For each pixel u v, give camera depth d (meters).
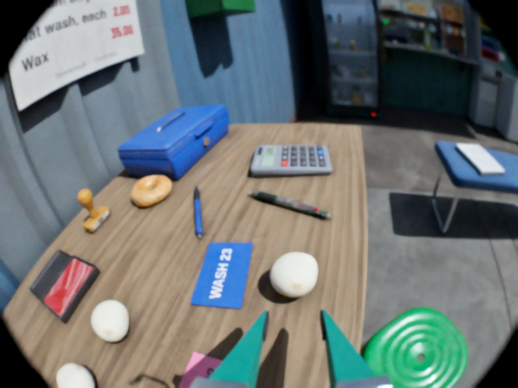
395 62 2.636
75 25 0.351
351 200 0.393
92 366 0.201
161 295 0.291
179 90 0.846
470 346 0.675
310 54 3.802
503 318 0.690
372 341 0.490
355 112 2.691
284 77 2.236
